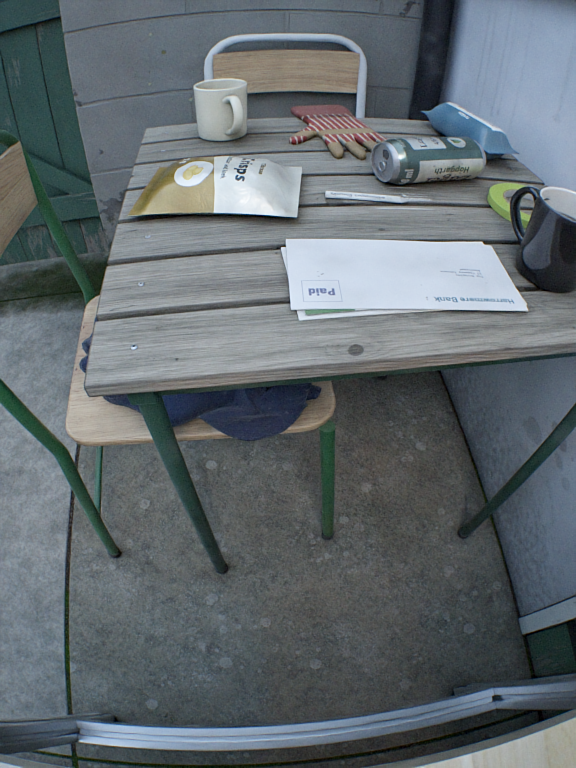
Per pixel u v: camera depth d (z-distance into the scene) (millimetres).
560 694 419
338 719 566
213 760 657
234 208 504
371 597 905
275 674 793
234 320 412
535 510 835
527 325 416
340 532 1005
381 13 887
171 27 875
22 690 713
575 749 179
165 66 962
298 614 881
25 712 678
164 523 1010
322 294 429
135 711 719
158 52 927
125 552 959
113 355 385
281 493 1068
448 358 393
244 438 618
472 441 1127
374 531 1006
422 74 940
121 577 919
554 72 581
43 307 1469
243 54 925
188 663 801
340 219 522
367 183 585
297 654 822
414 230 513
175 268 460
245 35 886
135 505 1036
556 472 767
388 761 653
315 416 664
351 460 1126
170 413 603
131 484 1071
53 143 1214
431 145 543
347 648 830
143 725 554
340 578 934
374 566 951
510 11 621
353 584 925
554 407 773
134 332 402
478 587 908
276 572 943
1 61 949
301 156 637
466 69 859
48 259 1648
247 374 376
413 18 897
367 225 515
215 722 716
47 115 1133
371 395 1252
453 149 550
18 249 1508
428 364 396
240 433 624
